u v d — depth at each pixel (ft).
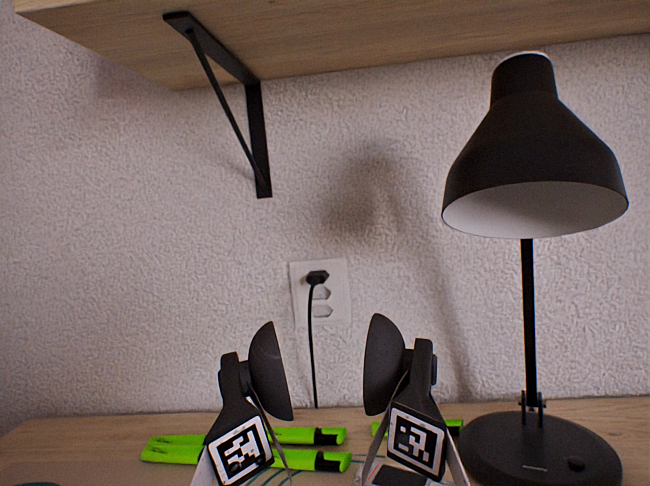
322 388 2.256
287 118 2.096
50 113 2.217
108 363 2.366
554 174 0.928
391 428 0.477
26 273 2.348
